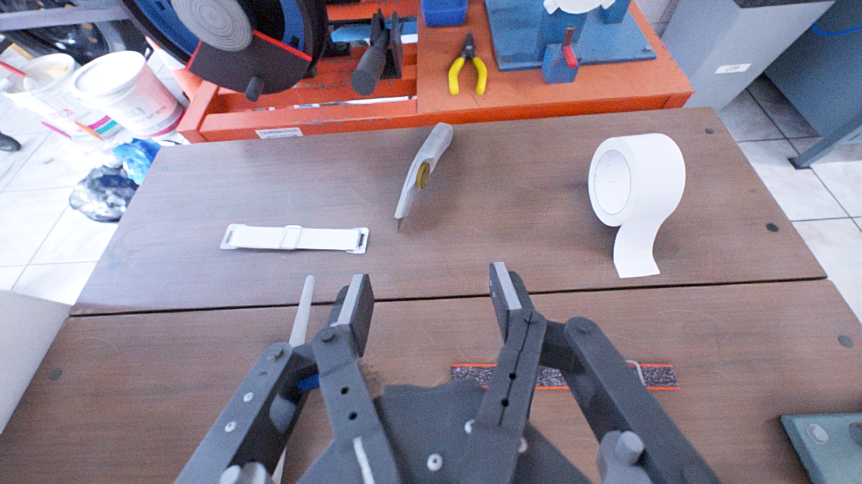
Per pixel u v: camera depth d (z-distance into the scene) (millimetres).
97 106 1259
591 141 398
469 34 520
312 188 389
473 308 302
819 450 222
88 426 273
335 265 335
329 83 500
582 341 105
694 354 270
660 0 1223
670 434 78
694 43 1098
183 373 290
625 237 308
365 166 402
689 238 323
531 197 361
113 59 1366
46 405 284
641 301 295
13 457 265
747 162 366
